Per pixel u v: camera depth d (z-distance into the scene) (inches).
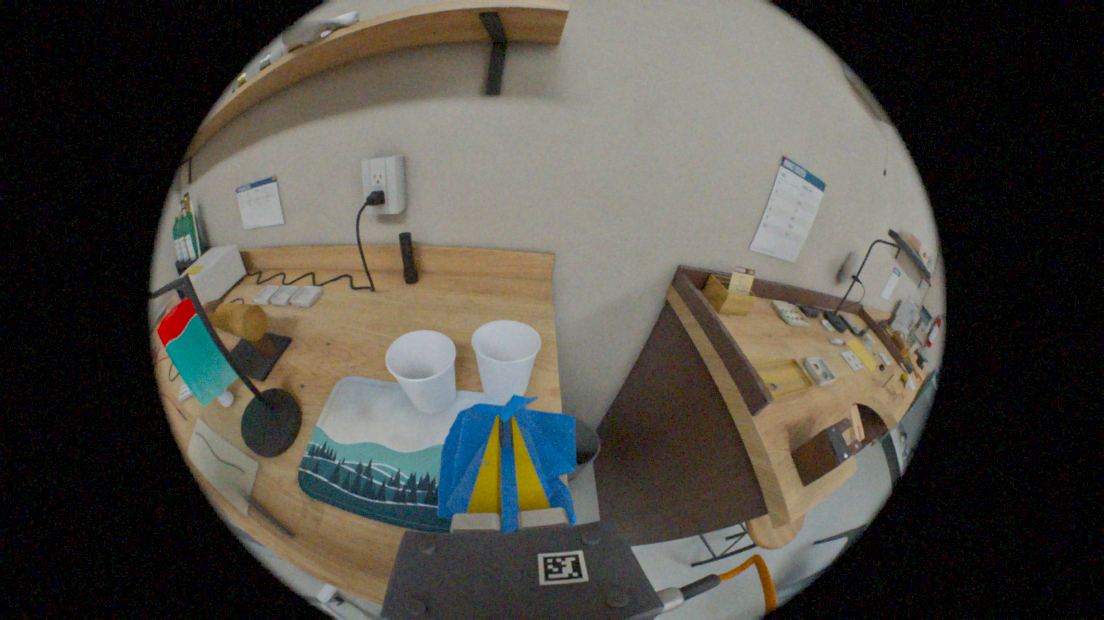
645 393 28.82
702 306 19.88
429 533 2.49
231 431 7.14
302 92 10.79
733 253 23.11
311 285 19.56
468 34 10.00
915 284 25.84
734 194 19.24
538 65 13.18
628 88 14.25
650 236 22.11
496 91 14.12
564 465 10.01
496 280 23.38
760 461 11.00
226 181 13.18
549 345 17.70
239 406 8.69
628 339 30.02
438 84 13.50
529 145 17.20
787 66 9.70
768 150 16.11
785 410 13.19
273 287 17.72
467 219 20.69
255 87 5.61
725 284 22.86
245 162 12.94
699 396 19.26
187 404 5.79
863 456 33.77
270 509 5.16
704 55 11.47
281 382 11.32
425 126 15.54
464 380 14.55
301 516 5.86
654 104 14.94
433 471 9.88
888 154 10.46
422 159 17.19
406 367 12.32
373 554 5.88
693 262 23.79
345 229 20.09
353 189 17.88
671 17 9.43
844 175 15.68
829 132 13.00
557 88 14.41
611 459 35.12
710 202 19.90
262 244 19.41
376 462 9.51
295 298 17.31
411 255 20.09
